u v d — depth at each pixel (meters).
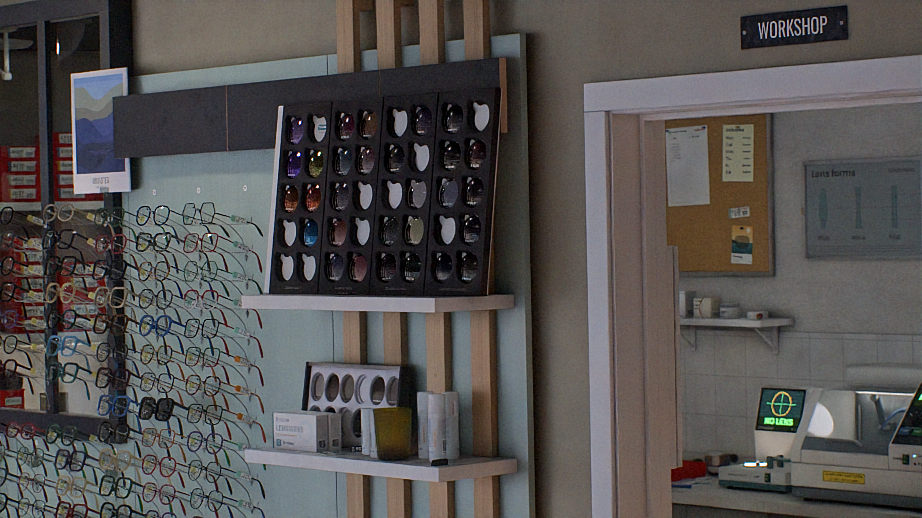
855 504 7.164
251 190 5.048
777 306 8.077
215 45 5.209
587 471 4.349
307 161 4.761
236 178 5.088
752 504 7.344
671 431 4.540
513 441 4.436
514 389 4.430
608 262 4.277
